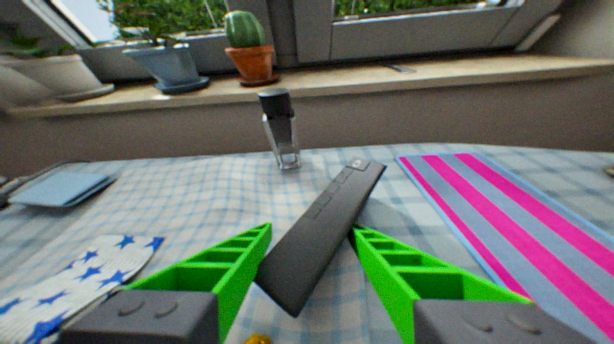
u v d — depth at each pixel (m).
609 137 0.425
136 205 0.198
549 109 0.340
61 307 0.103
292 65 0.366
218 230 0.164
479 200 0.167
